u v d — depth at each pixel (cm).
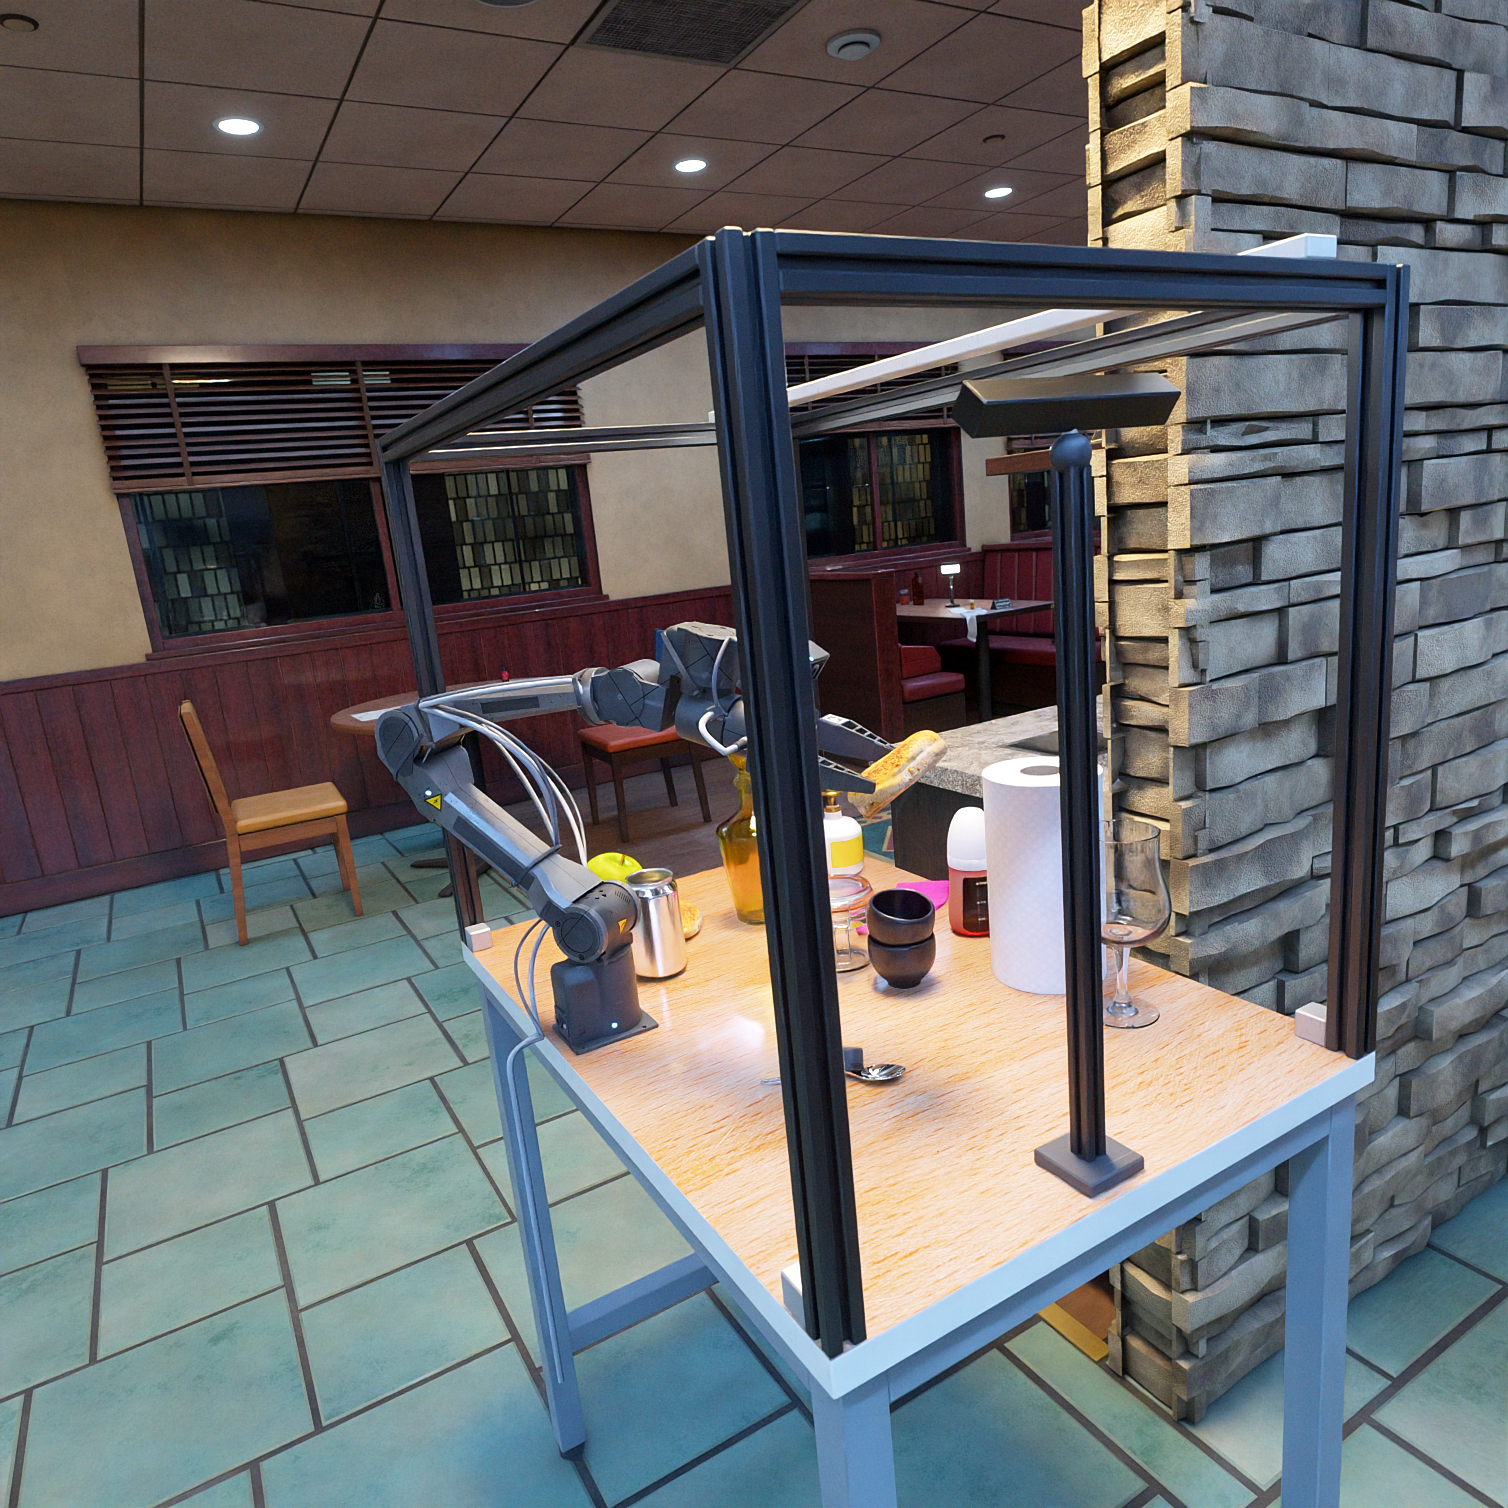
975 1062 97.9
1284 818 143.1
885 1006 110.6
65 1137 265.3
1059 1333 172.8
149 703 467.1
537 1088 266.1
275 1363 182.9
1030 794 105.1
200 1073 292.1
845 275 53.9
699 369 578.2
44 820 453.6
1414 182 134.9
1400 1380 157.6
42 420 432.8
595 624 568.9
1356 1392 156.0
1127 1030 100.9
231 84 337.7
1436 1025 171.0
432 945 370.1
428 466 507.9
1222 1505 140.9
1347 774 87.6
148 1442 168.8
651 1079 100.7
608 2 308.8
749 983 119.4
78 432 439.6
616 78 361.9
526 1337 183.0
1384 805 87.8
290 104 356.6
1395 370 79.7
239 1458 164.0
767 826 58.9
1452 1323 166.5
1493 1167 193.1
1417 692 151.1
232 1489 158.6
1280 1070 91.6
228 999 341.0
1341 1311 99.3
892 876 149.3
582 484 556.7
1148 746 137.7
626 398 559.4
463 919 138.3
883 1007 110.5
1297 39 119.5
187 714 368.0
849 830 149.5
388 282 491.6
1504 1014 187.5
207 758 373.3
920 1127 88.6
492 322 518.3
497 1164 235.2
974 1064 97.6
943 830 190.0
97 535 448.4
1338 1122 93.7
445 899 417.5
